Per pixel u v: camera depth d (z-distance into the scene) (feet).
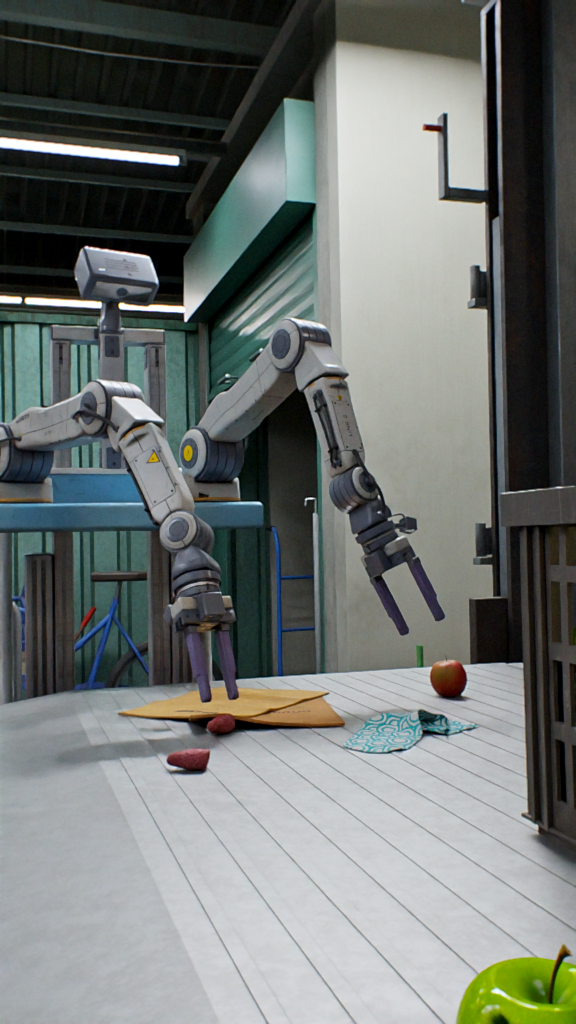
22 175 30.580
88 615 14.654
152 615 6.655
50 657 6.448
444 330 10.627
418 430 10.504
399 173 10.518
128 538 17.210
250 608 17.782
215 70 25.927
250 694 5.077
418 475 10.489
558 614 2.811
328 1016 1.733
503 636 6.663
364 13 10.445
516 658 6.599
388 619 10.340
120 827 2.908
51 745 4.207
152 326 17.280
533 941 2.024
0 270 38.161
